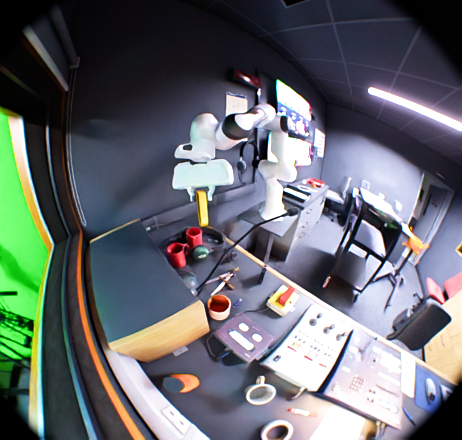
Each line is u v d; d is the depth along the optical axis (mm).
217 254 827
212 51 446
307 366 258
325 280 1379
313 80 1105
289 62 820
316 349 315
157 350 303
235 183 1216
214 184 487
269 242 1166
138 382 146
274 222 1024
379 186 1762
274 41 444
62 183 340
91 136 384
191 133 451
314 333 384
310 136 1859
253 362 352
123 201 685
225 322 506
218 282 675
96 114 334
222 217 1286
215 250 819
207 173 461
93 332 211
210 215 1184
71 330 135
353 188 2381
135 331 244
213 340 438
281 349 349
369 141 1543
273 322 497
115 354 185
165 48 285
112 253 454
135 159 634
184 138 765
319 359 270
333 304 1156
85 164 431
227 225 1376
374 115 991
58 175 303
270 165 883
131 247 492
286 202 1474
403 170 1016
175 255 685
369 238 1027
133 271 403
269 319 511
